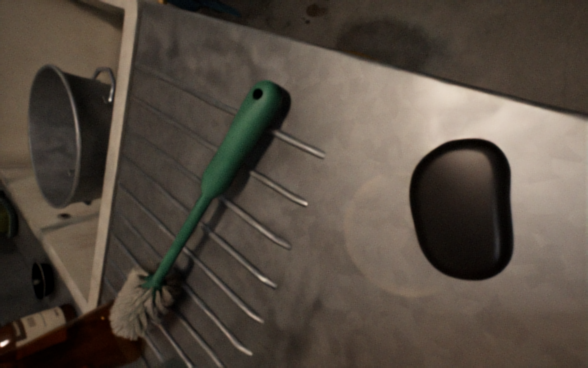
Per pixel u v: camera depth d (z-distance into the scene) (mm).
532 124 157
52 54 807
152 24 356
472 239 161
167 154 358
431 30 999
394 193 203
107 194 453
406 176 197
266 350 285
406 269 201
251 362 298
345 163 222
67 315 565
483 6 912
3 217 763
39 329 530
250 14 1460
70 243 650
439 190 169
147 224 398
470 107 173
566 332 156
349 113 217
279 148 258
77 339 583
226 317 316
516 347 169
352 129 217
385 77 200
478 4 919
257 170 274
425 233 175
